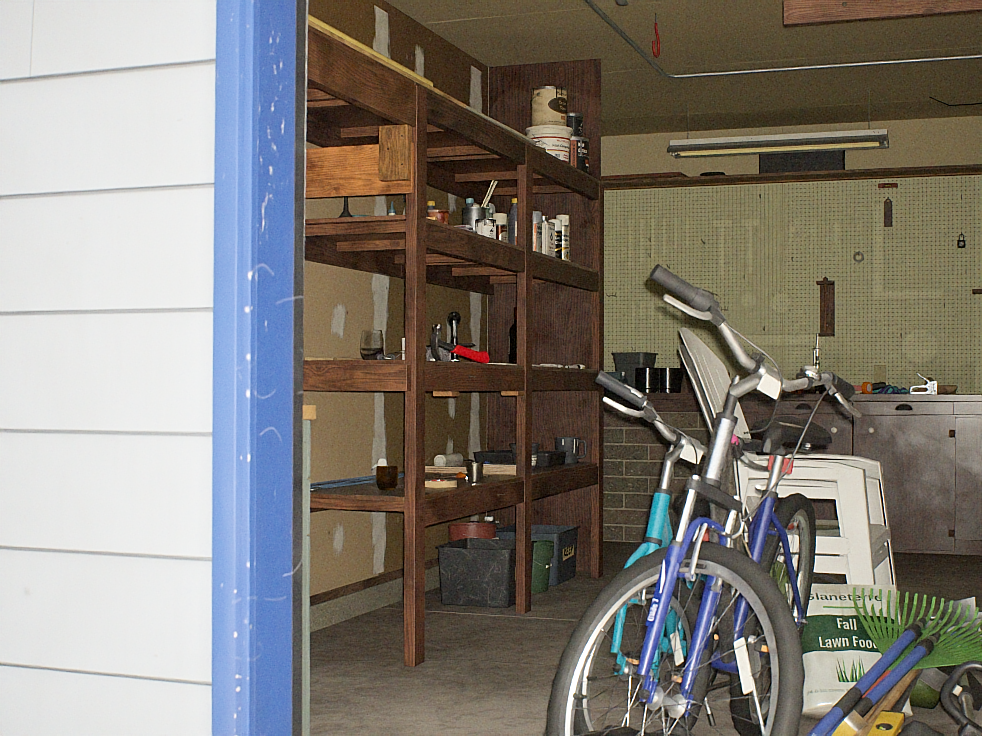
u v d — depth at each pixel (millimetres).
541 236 6140
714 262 8849
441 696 4190
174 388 2294
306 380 4739
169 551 2291
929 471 7836
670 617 3717
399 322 6075
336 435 5488
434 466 6002
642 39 6576
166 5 2311
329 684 4350
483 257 5273
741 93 7768
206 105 2286
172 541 2290
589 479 6674
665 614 2756
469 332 6895
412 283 4652
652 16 6165
